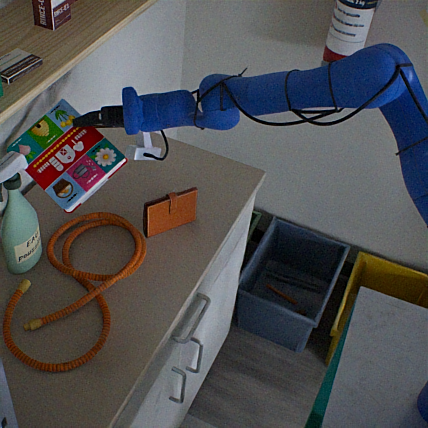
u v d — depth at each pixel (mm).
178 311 1224
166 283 1273
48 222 1367
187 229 1393
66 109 1315
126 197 1450
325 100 969
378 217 2156
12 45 1053
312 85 974
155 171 1529
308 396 2017
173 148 1603
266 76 1056
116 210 1415
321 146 2073
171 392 1502
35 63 1000
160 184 1496
